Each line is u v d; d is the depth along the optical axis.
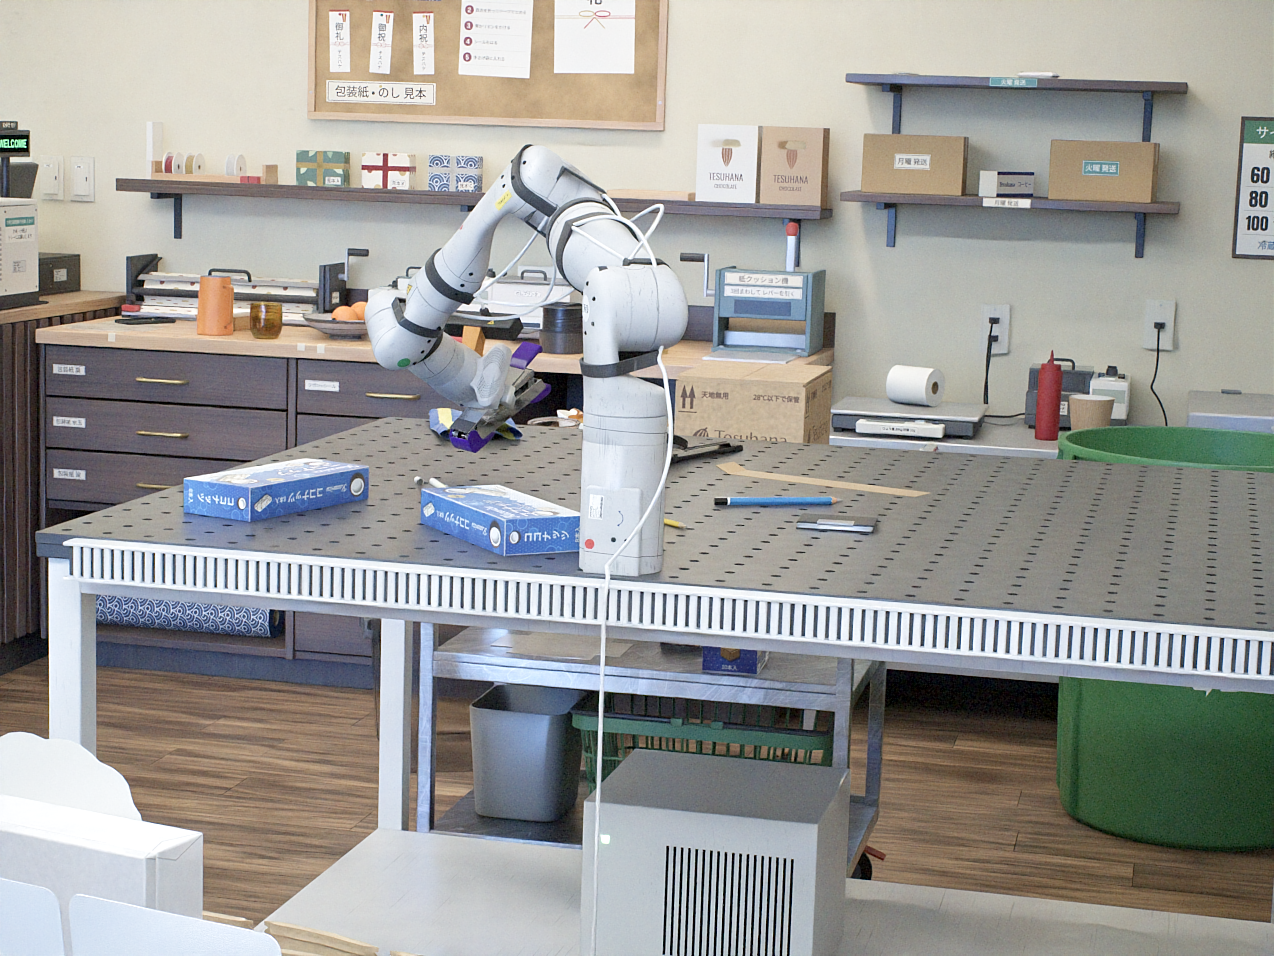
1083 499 3.219
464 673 4.035
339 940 1.655
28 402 5.862
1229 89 5.714
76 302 6.073
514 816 4.213
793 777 3.358
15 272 5.823
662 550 2.605
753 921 3.175
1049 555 2.778
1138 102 5.767
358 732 5.424
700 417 3.971
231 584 2.635
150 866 1.249
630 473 2.554
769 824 3.152
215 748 5.248
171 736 5.336
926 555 2.752
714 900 3.185
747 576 2.587
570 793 4.280
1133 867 4.603
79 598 2.728
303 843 4.584
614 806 3.201
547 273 6.099
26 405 5.864
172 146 6.360
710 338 6.075
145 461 5.829
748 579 2.570
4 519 5.780
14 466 5.825
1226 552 2.837
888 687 6.032
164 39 6.324
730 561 2.673
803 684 3.901
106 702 5.623
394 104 6.189
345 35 6.193
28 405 5.863
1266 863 4.656
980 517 3.039
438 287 3.019
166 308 6.225
